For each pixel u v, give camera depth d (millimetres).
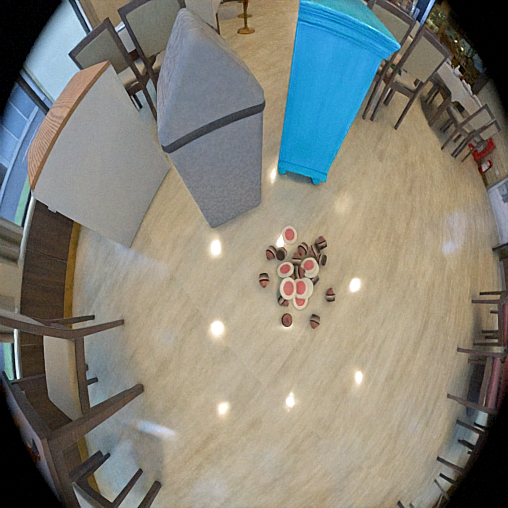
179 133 404
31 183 257
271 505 635
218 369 858
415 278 927
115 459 659
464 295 858
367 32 261
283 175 1093
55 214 765
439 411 658
